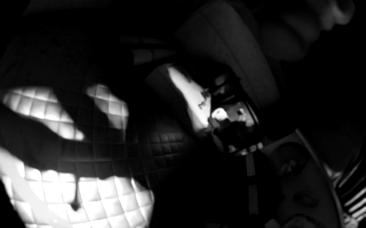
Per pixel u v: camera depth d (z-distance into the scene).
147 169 0.332
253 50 1.319
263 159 0.366
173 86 0.504
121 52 0.337
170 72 0.529
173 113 0.581
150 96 0.516
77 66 0.242
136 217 0.211
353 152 0.294
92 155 0.212
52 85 0.155
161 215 0.270
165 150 0.440
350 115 0.468
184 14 1.209
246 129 0.677
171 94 0.526
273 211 0.227
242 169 0.387
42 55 0.113
